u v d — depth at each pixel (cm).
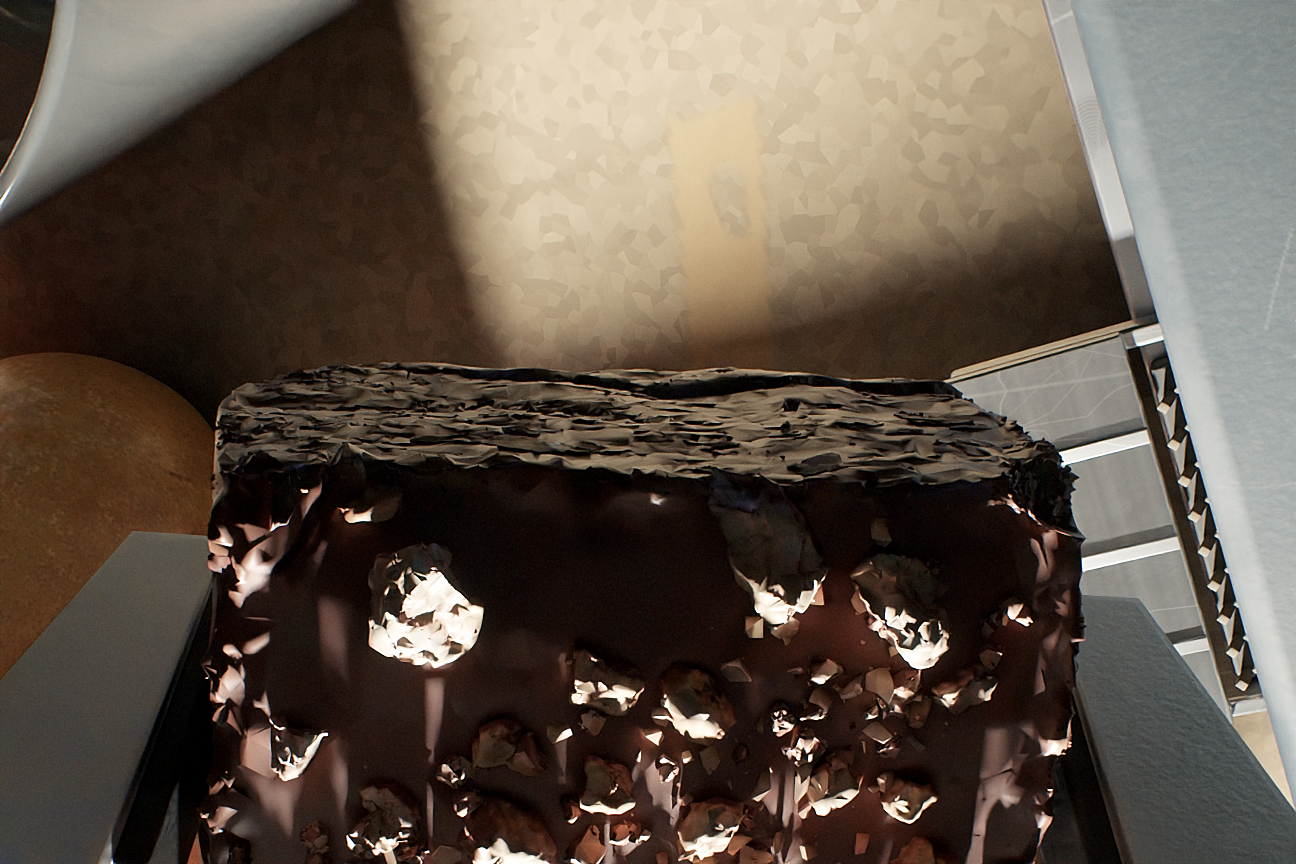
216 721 9.9
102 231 37.2
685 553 9.9
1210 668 27.3
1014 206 31.7
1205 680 27.5
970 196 31.8
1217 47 15.8
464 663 9.9
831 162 32.2
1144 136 16.4
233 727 9.9
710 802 10.3
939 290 32.9
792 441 10.6
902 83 31.2
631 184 33.5
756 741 10.2
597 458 10.1
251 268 36.7
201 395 38.6
